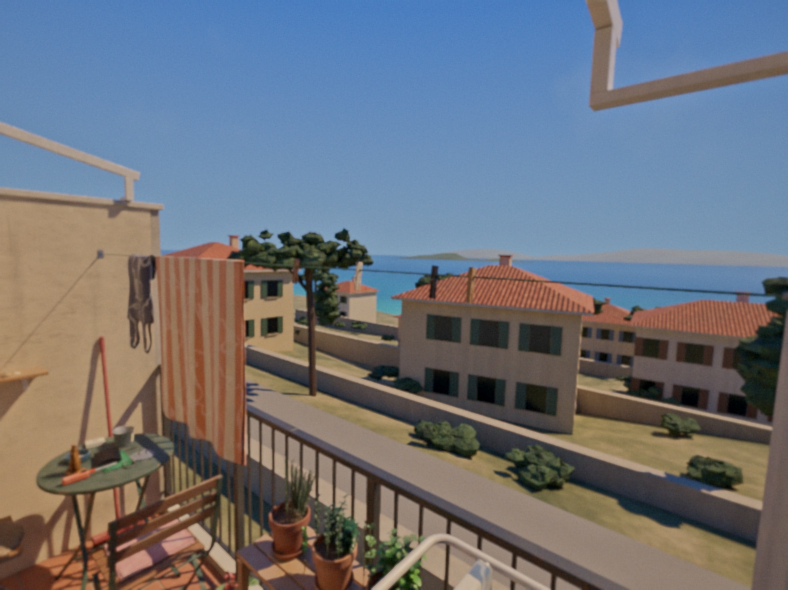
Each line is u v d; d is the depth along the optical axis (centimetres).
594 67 75.3
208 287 152.2
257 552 142.0
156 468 205.3
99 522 251.8
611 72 75.2
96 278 239.6
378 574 117.8
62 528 237.2
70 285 230.3
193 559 178.2
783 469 59.6
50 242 221.8
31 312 218.1
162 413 270.7
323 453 160.0
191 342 161.6
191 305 160.7
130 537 151.9
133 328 205.6
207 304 154.1
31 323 218.5
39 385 223.4
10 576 219.8
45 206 218.9
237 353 141.7
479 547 118.2
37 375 210.9
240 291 137.0
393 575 73.2
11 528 190.6
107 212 241.0
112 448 216.2
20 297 214.2
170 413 181.7
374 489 143.5
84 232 233.2
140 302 195.1
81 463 206.4
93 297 239.3
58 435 231.9
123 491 260.9
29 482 223.7
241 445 143.4
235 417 144.7
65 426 234.1
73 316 232.6
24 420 219.7
